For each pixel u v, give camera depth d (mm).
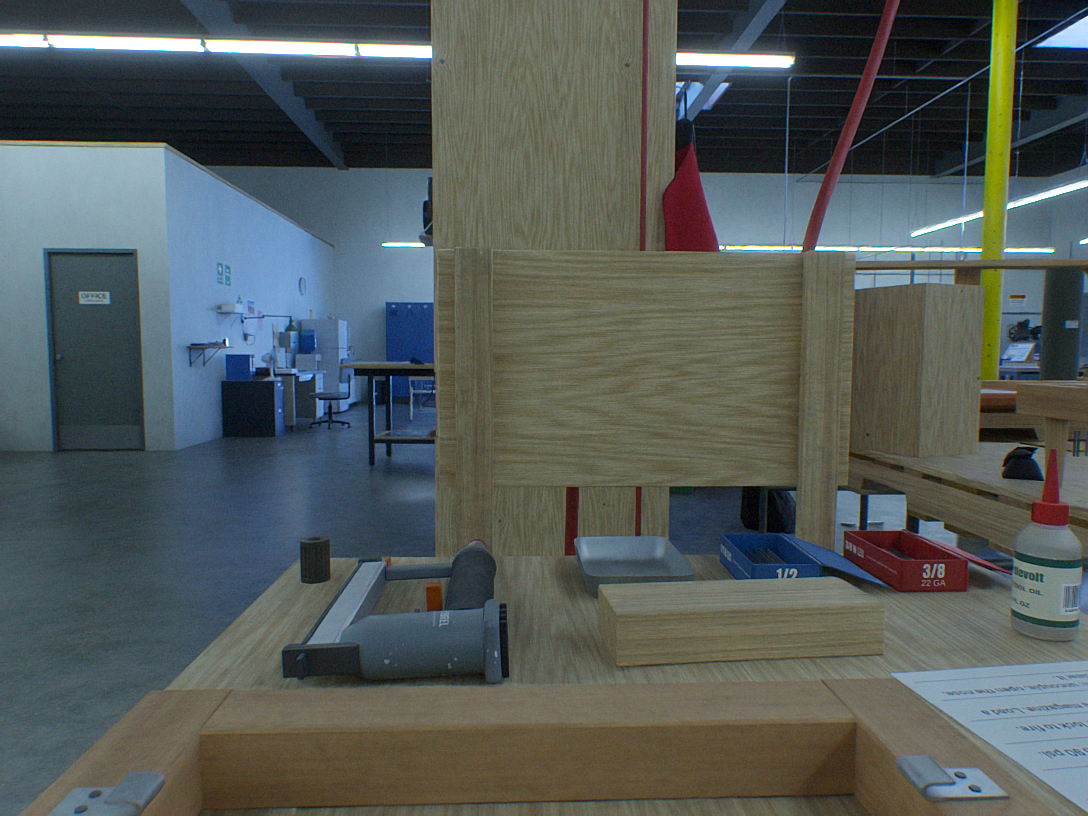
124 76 10395
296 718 367
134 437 7673
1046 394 1514
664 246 2052
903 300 2040
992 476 1710
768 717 369
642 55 1977
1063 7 8466
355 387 13850
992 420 2467
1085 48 9345
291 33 9285
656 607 534
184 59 9833
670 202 2027
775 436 832
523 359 813
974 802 300
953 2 8408
